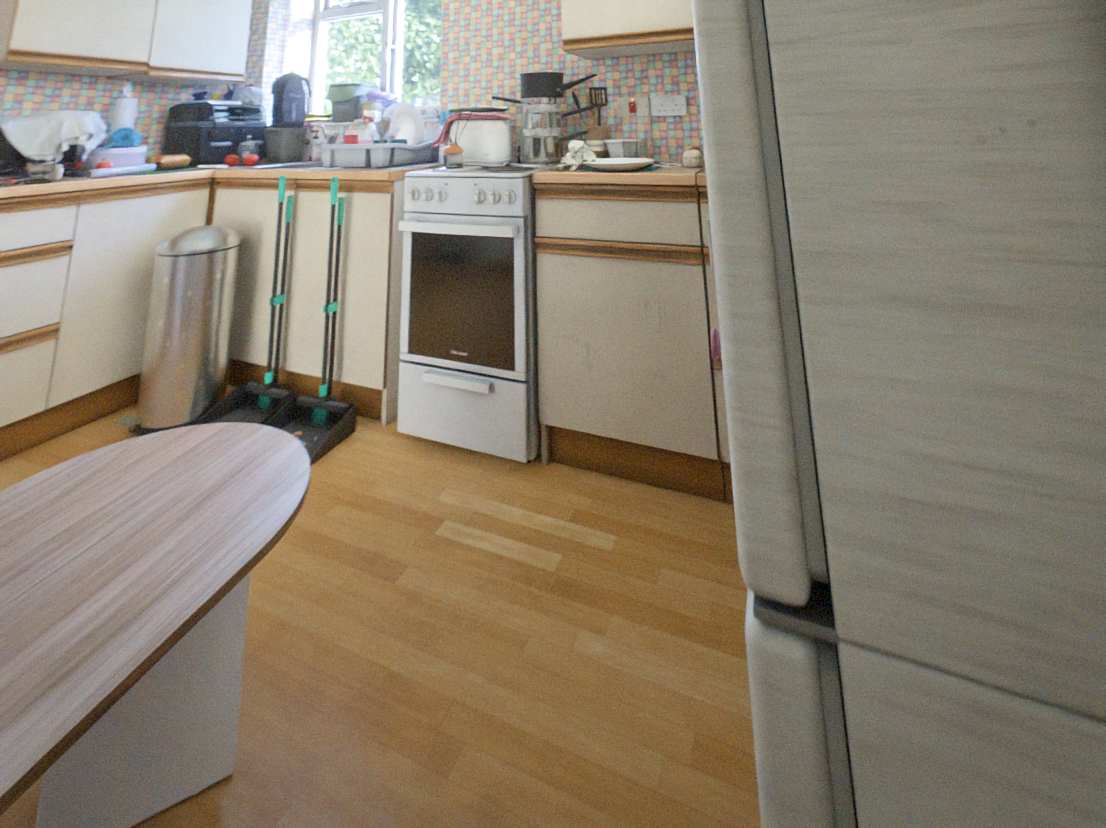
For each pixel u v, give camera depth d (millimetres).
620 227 1702
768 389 384
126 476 1024
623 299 1657
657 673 1033
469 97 2686
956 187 363
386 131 2304
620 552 1328
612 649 1082
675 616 1151
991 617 318
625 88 2373
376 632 1133
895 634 333
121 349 2079
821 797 333
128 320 2111
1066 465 317
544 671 1042
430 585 1246
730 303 404
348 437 1861
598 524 1423
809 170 400
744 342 395
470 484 1597
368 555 1340
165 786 845
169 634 696
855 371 366
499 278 1766
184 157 2557
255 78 3168
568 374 1680
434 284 1858
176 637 702
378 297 2010
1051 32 358
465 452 1756
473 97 2677
